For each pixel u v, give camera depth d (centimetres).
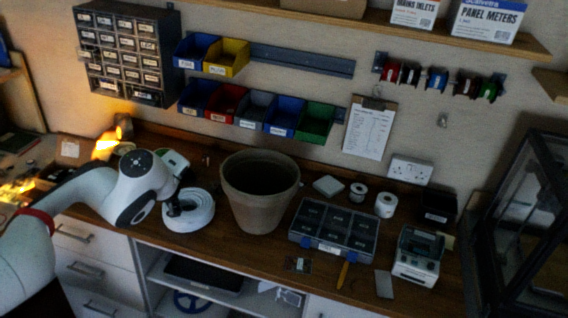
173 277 133.6
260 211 108.3
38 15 150.4
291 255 113.6
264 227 115.9
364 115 129.4
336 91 130.1
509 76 110.6
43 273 61.1
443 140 128.1
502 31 89.3
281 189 124.3
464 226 135.6
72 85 166.1
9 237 60.9
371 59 120.4
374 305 101.3
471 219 133.5
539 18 100.1
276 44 127.2
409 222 129.8
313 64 126.9
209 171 144.8
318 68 126.7
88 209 122.5
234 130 152.7
